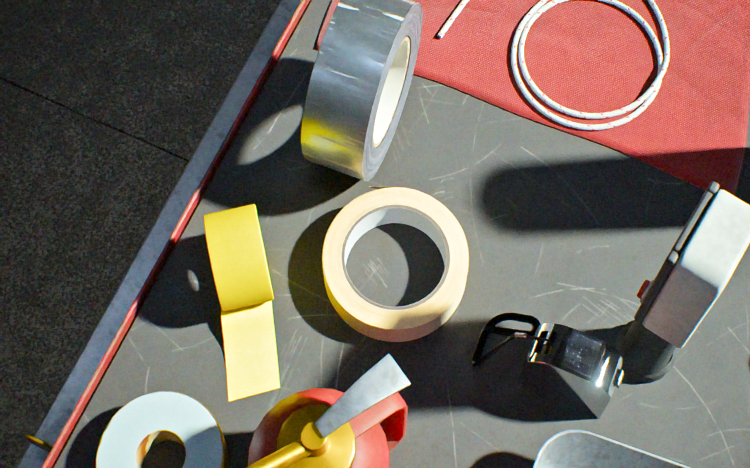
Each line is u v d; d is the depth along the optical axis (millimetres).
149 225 1930
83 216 1936
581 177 877
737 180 876
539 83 910
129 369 808
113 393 800
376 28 773
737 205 645
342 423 643
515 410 799
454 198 868
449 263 818
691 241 635
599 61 920
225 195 866
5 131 2003
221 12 2114
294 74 912
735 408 802
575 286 839
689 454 788
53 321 1856
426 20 935
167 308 827
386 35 771
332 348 816
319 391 710
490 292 836
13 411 1792
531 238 855
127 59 2068
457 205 865
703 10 943
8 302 1869
